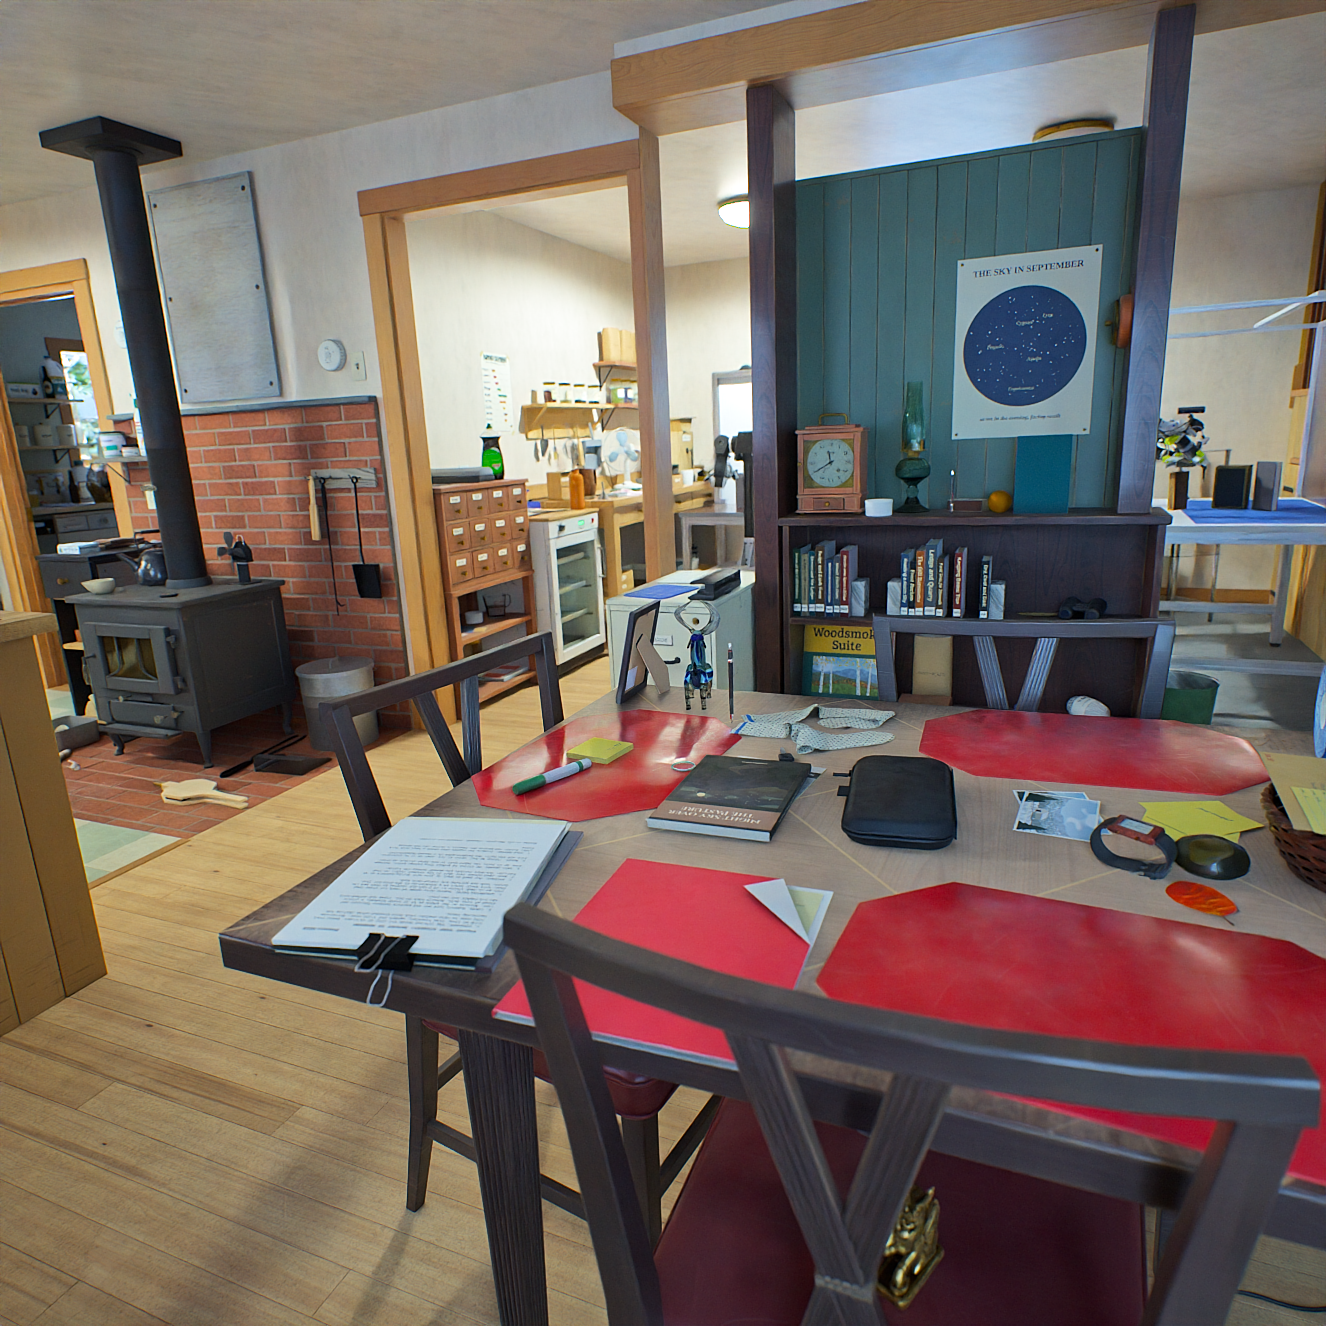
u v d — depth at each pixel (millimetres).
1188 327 5415
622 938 875
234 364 3922
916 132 3809
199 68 2862
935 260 2913
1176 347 5463
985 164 2793
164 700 3627
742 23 2661
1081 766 1267
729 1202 926
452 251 4519
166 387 3614
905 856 1031
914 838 1034
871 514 2916
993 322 2889
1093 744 1350
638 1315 774
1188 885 936
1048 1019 736
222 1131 1684
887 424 3093
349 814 3126
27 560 4911
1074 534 2910
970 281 2886
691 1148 1290
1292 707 3790
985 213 2825
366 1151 1620
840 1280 642
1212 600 5358
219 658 3642
